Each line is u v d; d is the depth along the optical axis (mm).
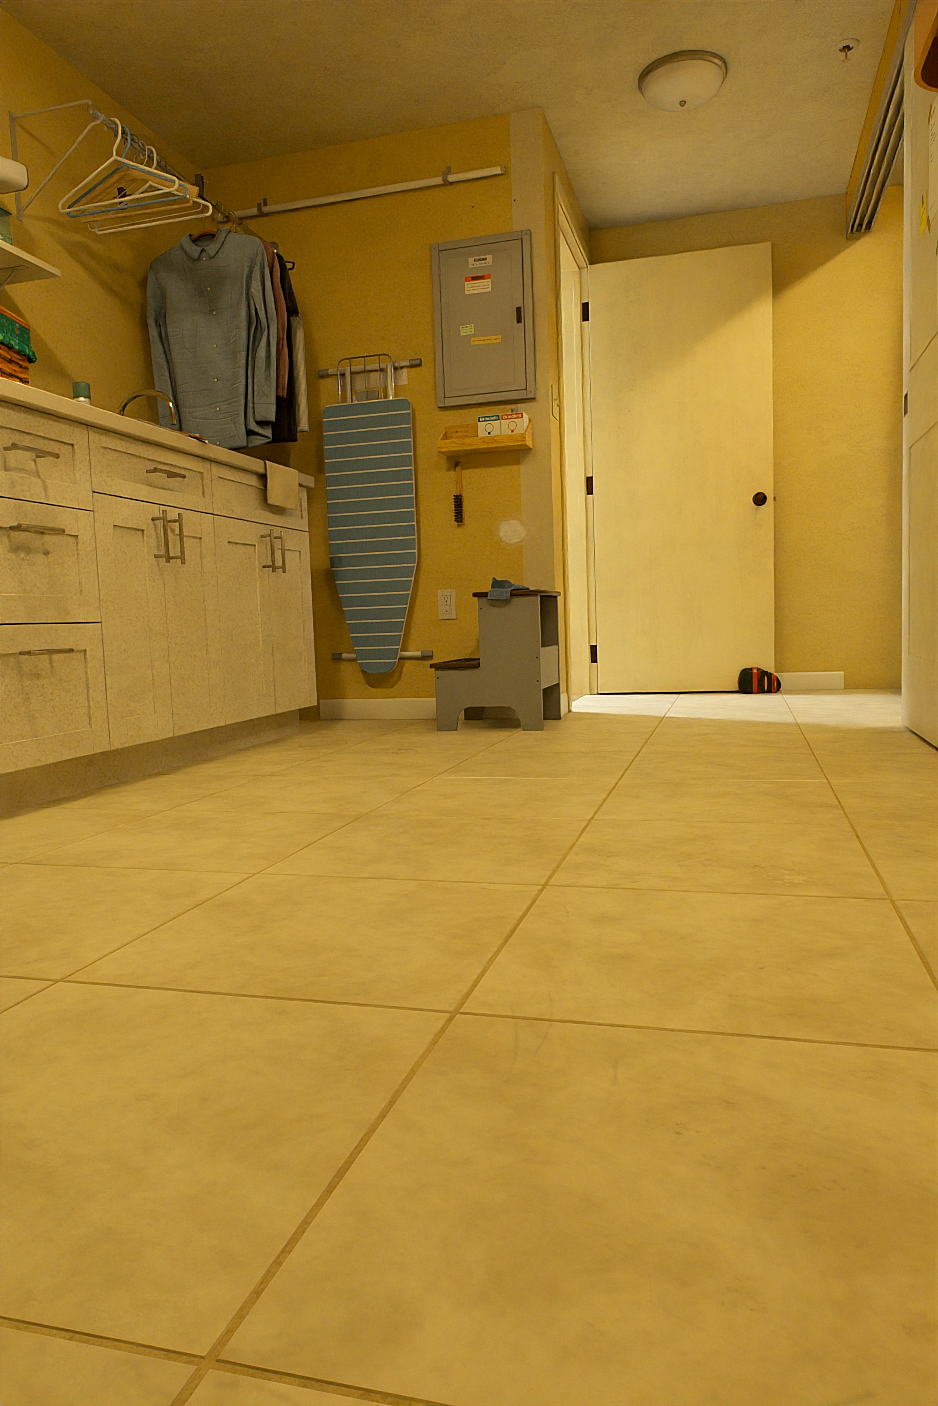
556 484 3701
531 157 3517
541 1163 672
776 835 1626
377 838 1715
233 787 2331
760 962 1041
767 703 3953
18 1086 816
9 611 2008
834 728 3048
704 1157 672
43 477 2122
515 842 1645
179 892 1407
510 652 3281
